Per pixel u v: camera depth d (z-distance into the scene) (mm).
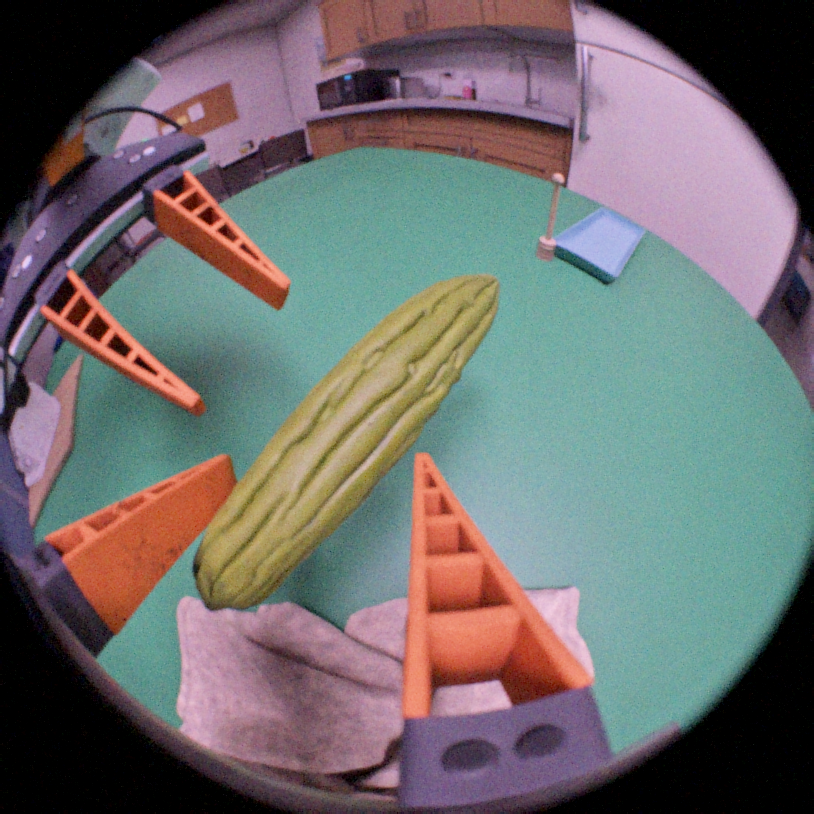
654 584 120
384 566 156
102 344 53
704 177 262
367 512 174
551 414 199
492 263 300
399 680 100
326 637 115
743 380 190
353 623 132
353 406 82
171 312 325
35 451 167
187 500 69
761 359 202
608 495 162
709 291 283
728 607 76
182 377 251
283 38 1009
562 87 674
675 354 219
